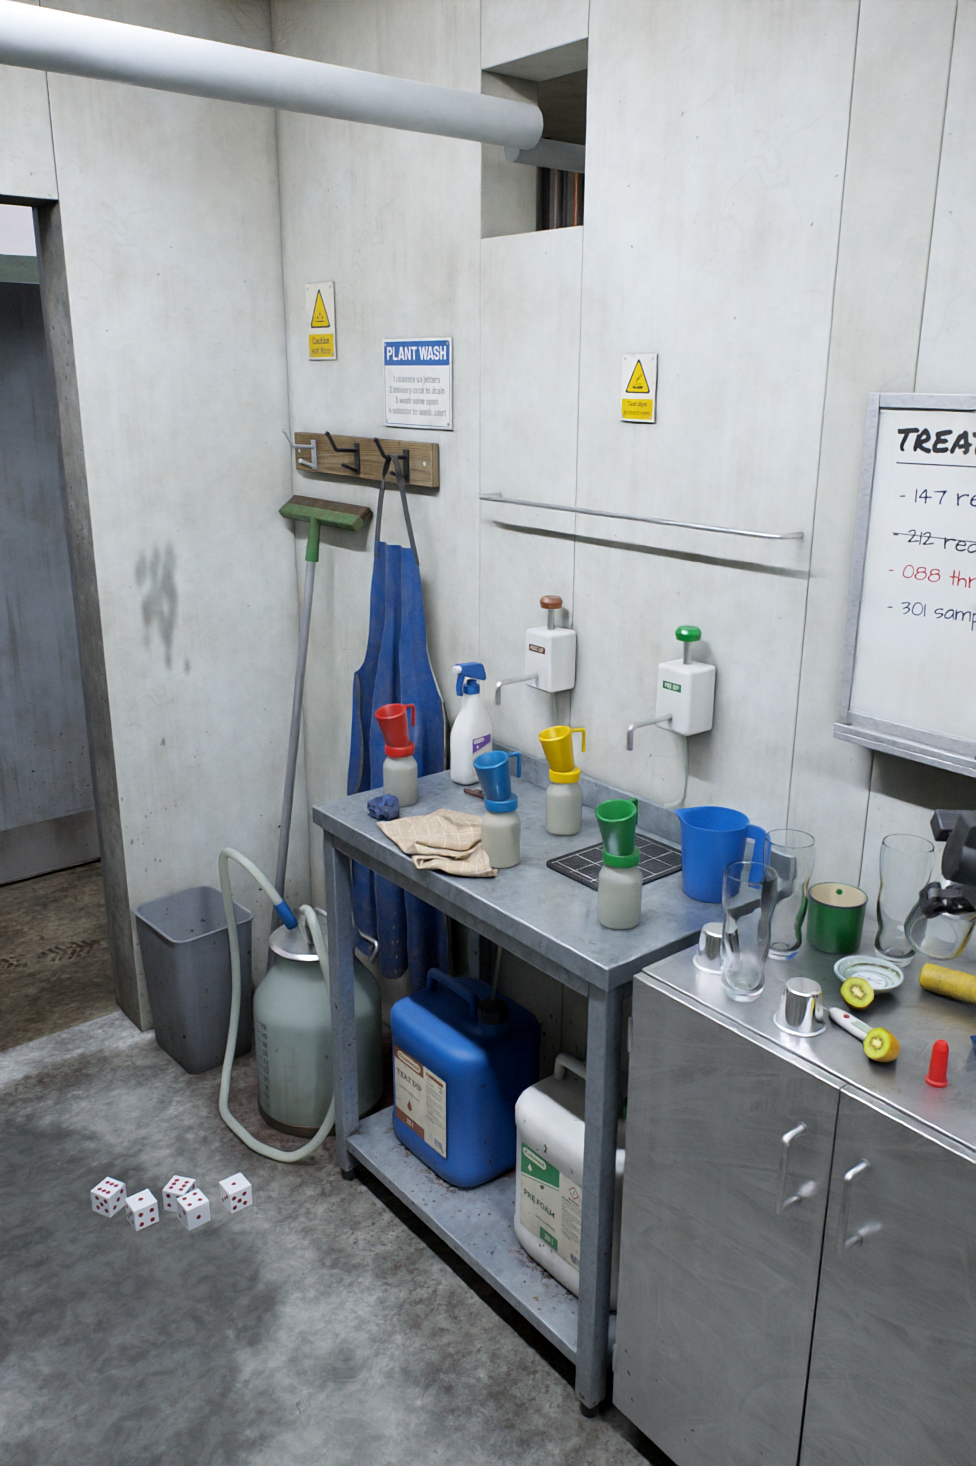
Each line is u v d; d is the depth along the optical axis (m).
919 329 1.609
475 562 2.492
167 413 2.778
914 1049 1.496
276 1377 2.070
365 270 2.607
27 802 4.001
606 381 2.091
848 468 1.737
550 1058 2.616
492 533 2.428
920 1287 1.379
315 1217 2.462
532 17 2.067
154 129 2.604
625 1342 1.865
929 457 1.615
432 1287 2.276
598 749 2.294
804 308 1.744
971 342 1.554
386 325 2.584
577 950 1.746
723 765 2.043
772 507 1.858
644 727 2.181
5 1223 2.438
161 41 1.647
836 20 1.619
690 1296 1.716
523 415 2.283
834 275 1.696
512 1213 2.308
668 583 2.065
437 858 2.031
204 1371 2.081
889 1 1.555
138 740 2.931
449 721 2.680
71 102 2.482
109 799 2.990
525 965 2.625
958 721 1.656
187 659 2.965
